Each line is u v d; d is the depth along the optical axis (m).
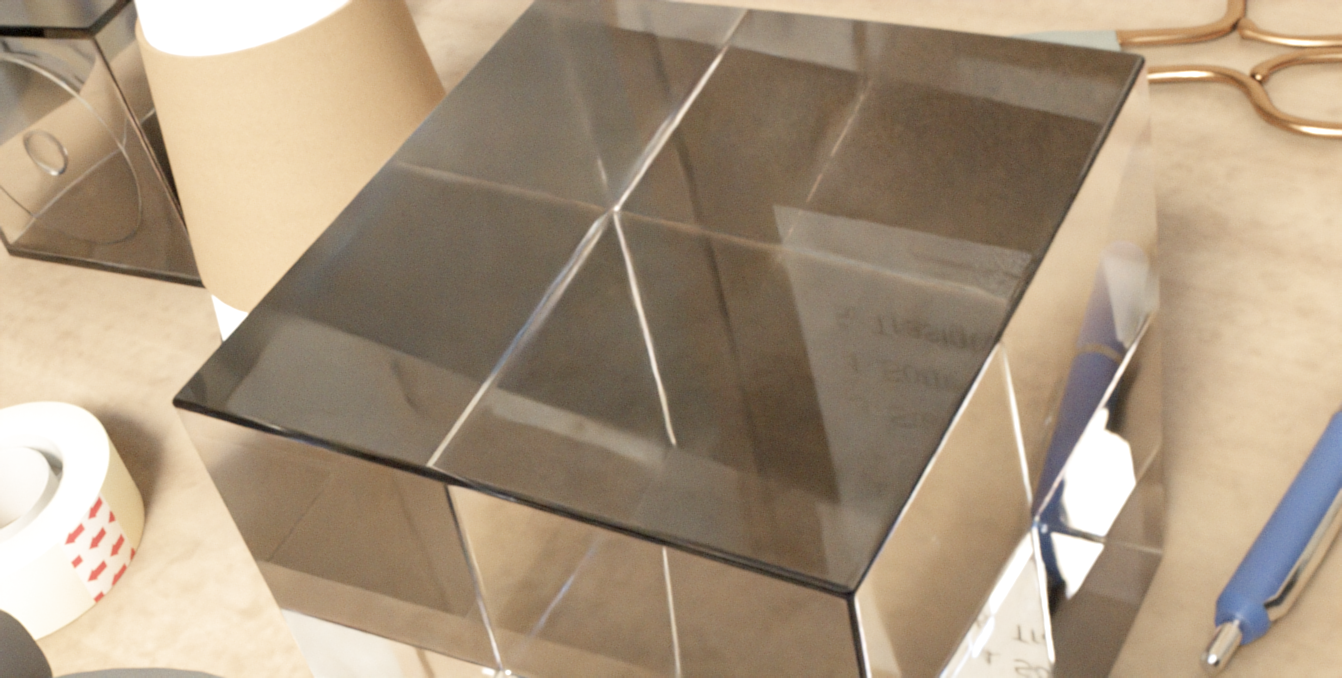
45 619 0.372
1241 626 0.257
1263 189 0.326
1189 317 0.312
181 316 0.436
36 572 0.364
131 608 0.371
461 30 0.480
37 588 0.367
